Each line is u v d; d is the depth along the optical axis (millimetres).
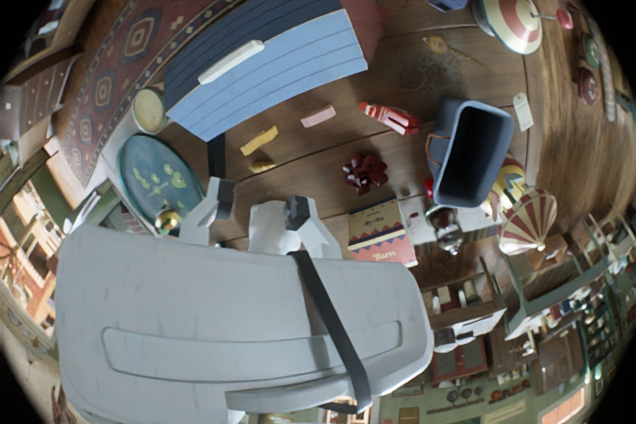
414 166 494
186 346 60
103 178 1710
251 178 581
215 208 109
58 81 669
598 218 1038
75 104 1068
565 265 1665
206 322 67
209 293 73
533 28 121
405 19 282
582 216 1131
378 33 281
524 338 1948
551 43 430
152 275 64
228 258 85
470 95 351
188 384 50
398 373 80
